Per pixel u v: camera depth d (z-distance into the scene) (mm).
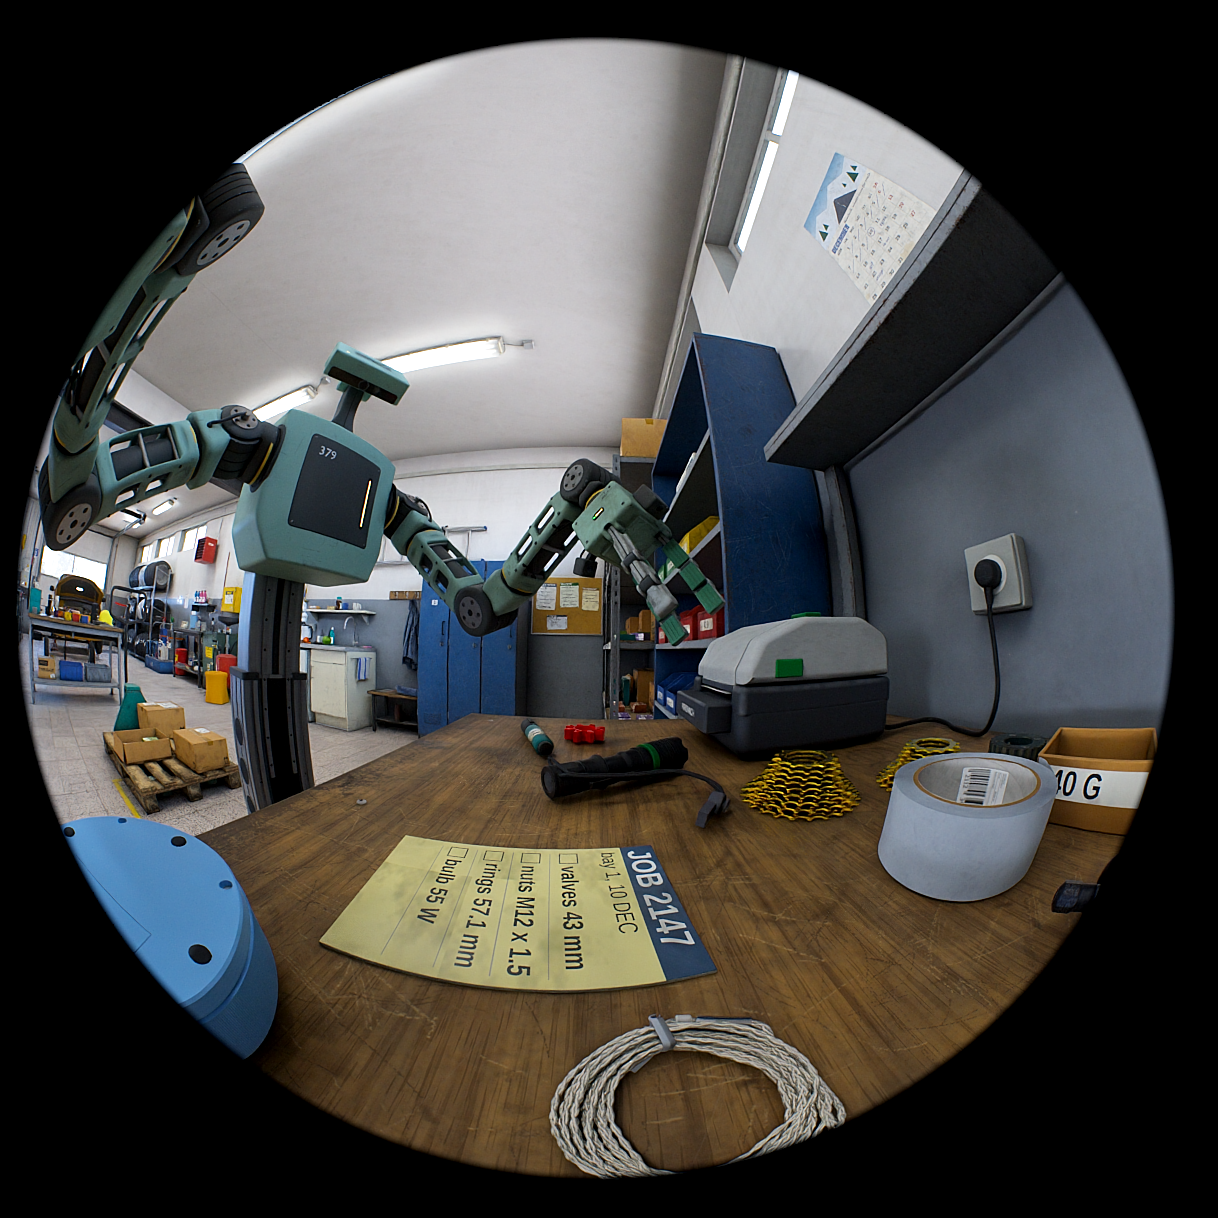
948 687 337
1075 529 108
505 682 3056
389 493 636
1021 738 132
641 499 404
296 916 67
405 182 628
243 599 482
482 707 3028
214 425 237
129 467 106
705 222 942
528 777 297
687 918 107
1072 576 121
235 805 998
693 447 1366
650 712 2301
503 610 600
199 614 3666
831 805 185
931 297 147
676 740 315
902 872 89
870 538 539
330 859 117
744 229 880
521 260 1435
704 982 69
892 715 439
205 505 3781
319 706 2970
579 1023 53
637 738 456
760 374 742
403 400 2761
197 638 3116
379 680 3565
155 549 3876
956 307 135
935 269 107
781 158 263
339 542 501
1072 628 121
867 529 546
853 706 326
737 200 741
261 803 409
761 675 333
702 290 1276
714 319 1210
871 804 181
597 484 445
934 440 333
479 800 236
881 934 63
